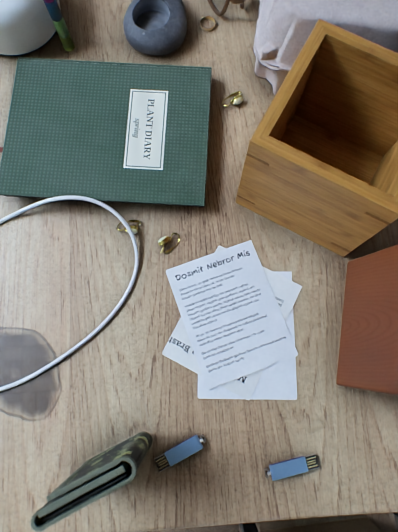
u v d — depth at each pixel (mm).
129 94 445
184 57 477
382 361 340
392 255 356
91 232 431
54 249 426
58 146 431
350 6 359
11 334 407
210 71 452
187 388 397
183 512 374
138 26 475
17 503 374
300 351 406
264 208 415
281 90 327
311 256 427
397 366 321
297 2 360
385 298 353
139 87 447
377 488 379
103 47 480
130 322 411
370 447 387
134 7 462
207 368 400
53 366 401
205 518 373
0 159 448
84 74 450
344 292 419
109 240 429
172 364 402
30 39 454
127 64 454
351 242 386
